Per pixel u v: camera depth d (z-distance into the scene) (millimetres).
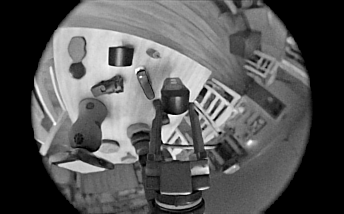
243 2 405
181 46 912
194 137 119
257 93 2802
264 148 2267
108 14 360
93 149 172
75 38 94
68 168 92
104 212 1128
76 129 143
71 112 218
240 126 3489
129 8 404
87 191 933
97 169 150
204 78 436
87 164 113
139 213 1735
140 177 2068
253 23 674
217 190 2247
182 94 130
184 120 2223
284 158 835
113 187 1445
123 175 1883
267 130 2308
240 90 2746
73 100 201
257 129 2721
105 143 395
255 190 884
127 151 635
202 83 457
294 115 1274
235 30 918
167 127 618
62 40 73
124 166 2131
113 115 344
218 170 4168
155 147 115
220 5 557
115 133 427
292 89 1306
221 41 1028
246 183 1428
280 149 1256
